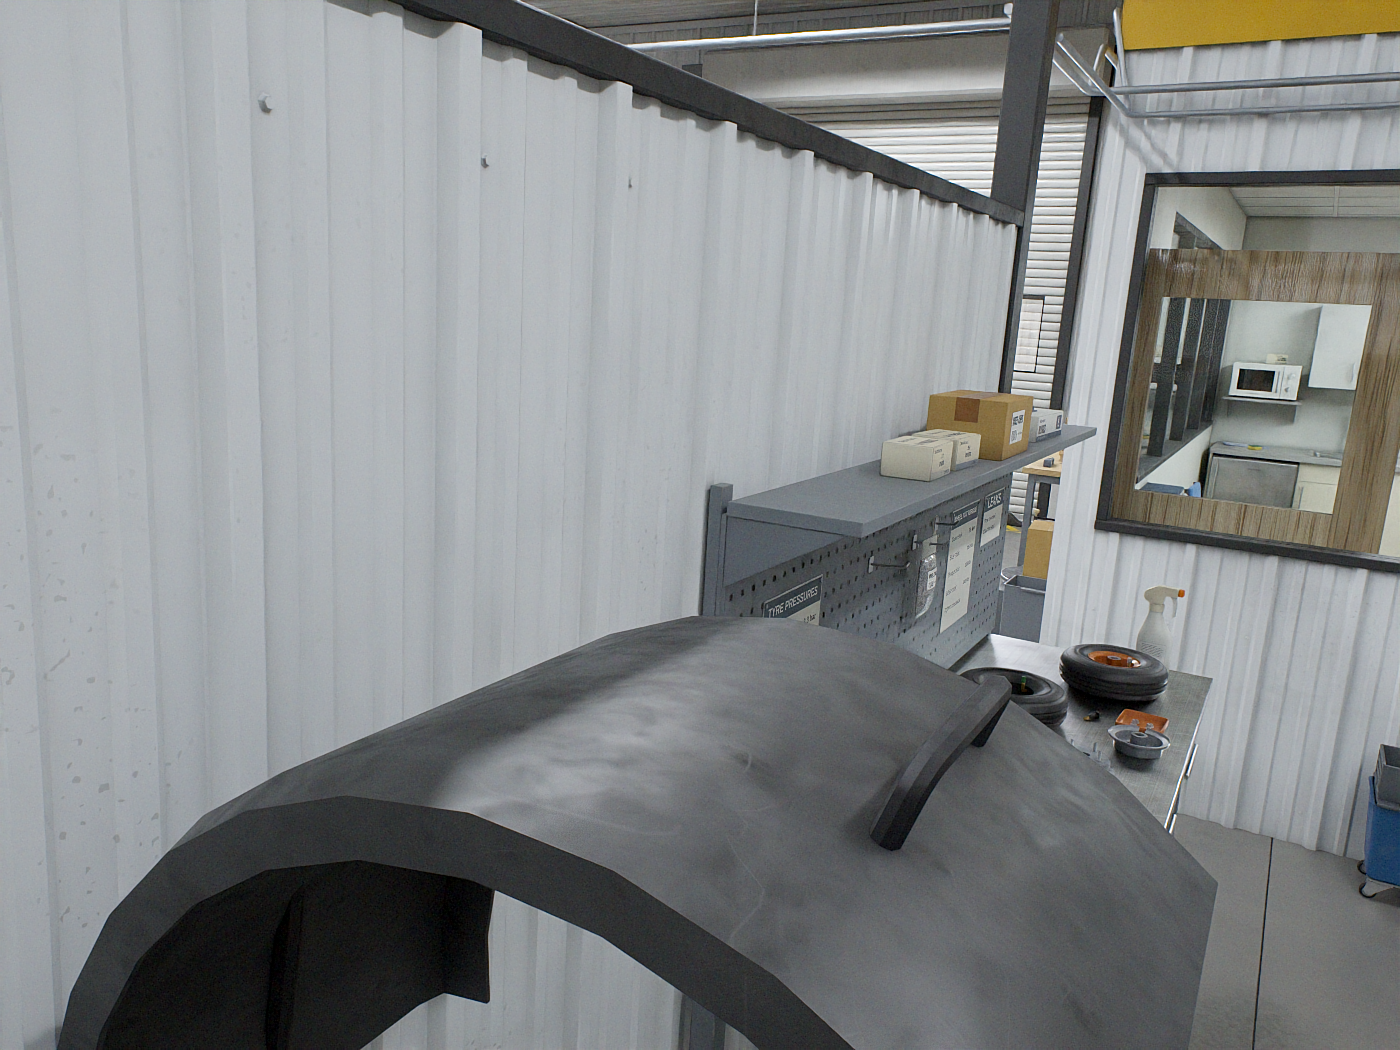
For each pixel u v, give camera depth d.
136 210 0.792
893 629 2.357
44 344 0.752
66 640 0.798
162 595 0.859
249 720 0.925
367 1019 1.056
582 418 1.316
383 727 1.089
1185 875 0.695
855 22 10.051
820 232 1.823
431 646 1.140
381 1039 1.161
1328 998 3.094
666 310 1.447
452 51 1.022
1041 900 0.571
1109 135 3.950
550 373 1.243
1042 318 9.559
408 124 1.006
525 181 1.160
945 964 0.491
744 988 0.463
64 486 0.779
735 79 10.205
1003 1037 0.469
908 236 2.170
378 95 0.965
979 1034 0.463
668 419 1.485
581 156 1.237
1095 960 0.558
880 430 2.249
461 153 1.042
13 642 0.759
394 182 0.992
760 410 1.727
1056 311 9.494
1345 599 3.807
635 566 1.464
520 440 1.218
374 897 1.029
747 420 1.707
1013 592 5.806
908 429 2.409
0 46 0.704
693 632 0.824
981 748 0.685
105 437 0.796
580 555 1.356
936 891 0.535
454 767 0.565
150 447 0.829
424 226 1.042
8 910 0.789
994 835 0.604
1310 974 3.201
